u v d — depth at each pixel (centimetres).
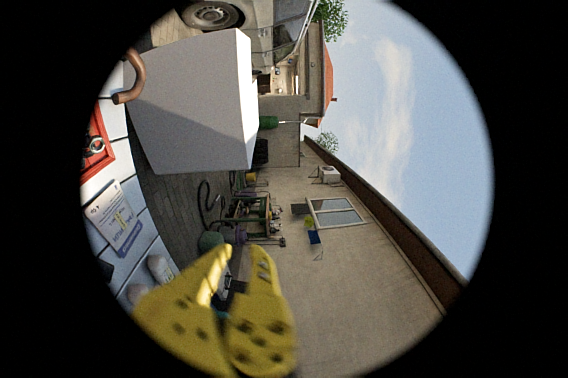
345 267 221.8
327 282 199.6
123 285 15.5
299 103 570.9
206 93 64.9
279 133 610.9
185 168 92.4
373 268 211.9
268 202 319.2
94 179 13.3
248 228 314.7
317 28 446.3
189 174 163.2
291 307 165.7
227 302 159.1
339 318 146.1
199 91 63.6
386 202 303.9
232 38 49.6
